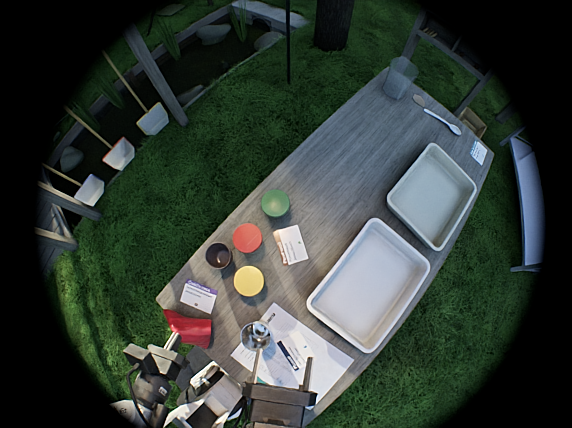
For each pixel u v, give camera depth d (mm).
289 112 1694
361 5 2103
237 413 667
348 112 820
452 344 1277
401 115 821
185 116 1611
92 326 1304
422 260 644
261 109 1666
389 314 643
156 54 2033
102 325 1315
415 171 760
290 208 736
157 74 1146
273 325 656
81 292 1370
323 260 699
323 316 618
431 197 738
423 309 1302
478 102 1775
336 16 1474
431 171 761
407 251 668
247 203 740
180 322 595
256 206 738
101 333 1294
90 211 1380
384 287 674
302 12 2048
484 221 1469
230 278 688
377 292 671
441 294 1363
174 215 1497
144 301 1360
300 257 700
